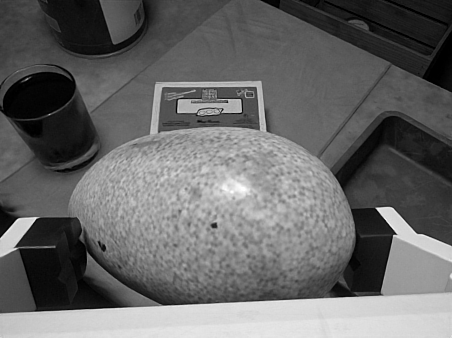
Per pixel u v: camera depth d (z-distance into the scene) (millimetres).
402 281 96
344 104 564
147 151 99
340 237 86
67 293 96
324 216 83
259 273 81
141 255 91
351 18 1433
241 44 621
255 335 54
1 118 537
